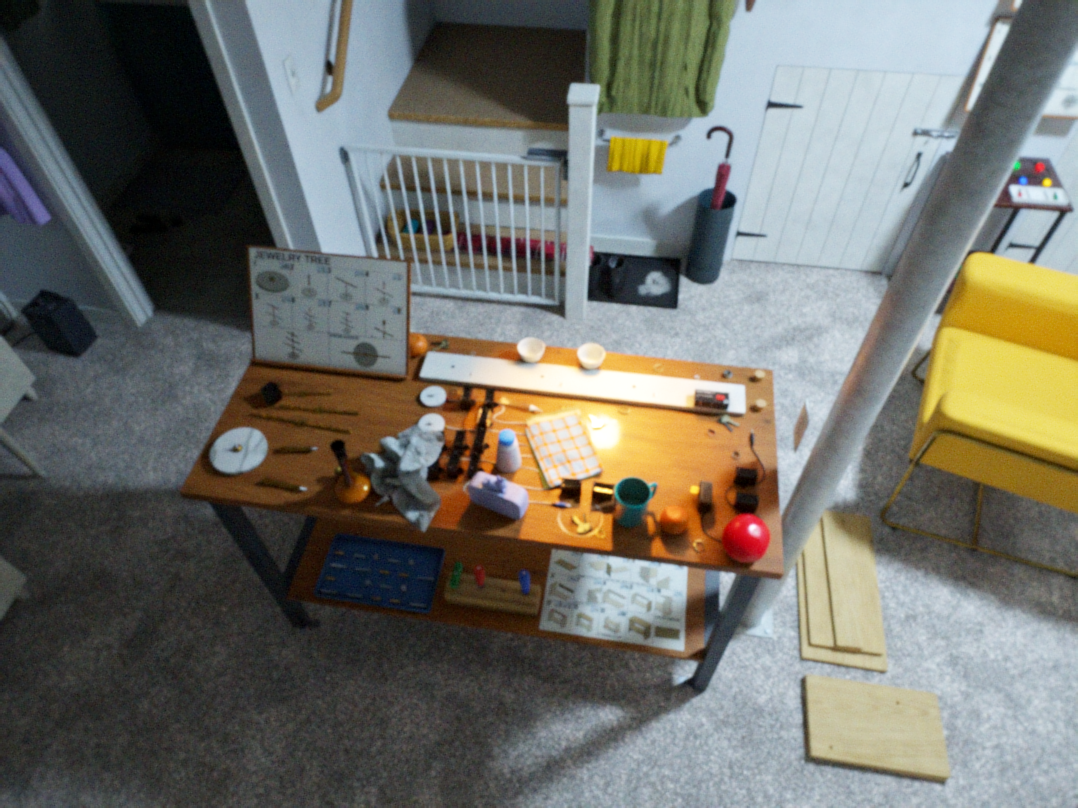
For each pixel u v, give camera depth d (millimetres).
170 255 3650
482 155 2777
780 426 2913
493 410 1872
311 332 1952
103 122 3818
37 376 3156
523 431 1842
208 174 4071
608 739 2193
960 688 2266
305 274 1902
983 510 2657
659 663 2332
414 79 3497
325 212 2803
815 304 3344
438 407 1896
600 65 2826
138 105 4062
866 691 2232
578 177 2739
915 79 2767
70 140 3614
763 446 1799
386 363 1949
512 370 1947
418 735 2210
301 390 1941
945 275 1240
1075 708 2223
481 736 2205
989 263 2520
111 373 3159
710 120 3019
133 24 3689
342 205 2953
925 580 2492
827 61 2767
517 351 2014
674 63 2758
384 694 2288
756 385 1922
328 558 2310
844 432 1589
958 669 2303
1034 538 2583
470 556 2315
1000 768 2123
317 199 2722
